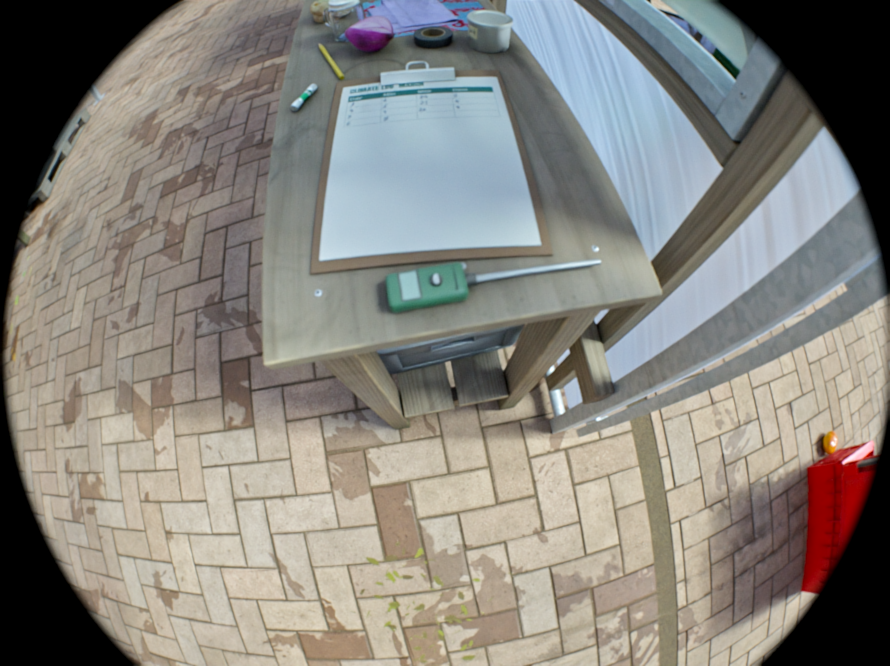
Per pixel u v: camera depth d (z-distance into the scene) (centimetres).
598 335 68.7
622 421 79.4
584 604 96.4
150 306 124.6
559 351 61.8
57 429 108.9
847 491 72.6
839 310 22.5
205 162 145.8
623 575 98.9
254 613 94.4
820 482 94.4
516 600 98.0
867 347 119.4
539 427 112.5
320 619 95.1
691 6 22.0
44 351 119.5
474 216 38.8
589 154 42.4
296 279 37.5
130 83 190.4
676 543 100.7
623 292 37.0
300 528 103.8
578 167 41.7
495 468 109.3
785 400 113.0
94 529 97.5
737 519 101.4
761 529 99.1
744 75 19.4
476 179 40.3
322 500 106.5
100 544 95.9
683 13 25.4
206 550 99.9
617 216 39.7
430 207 39.2
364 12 55.6
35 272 134.9
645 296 37.0
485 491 107.5
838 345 119.5
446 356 91.3
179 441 110.2
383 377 68.8
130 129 164.0
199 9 237.3
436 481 108.3
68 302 126.9
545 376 111.4
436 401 92.6
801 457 106.1
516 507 106.0
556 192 40.5
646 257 38.2
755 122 21.7
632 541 101.8
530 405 114.4
